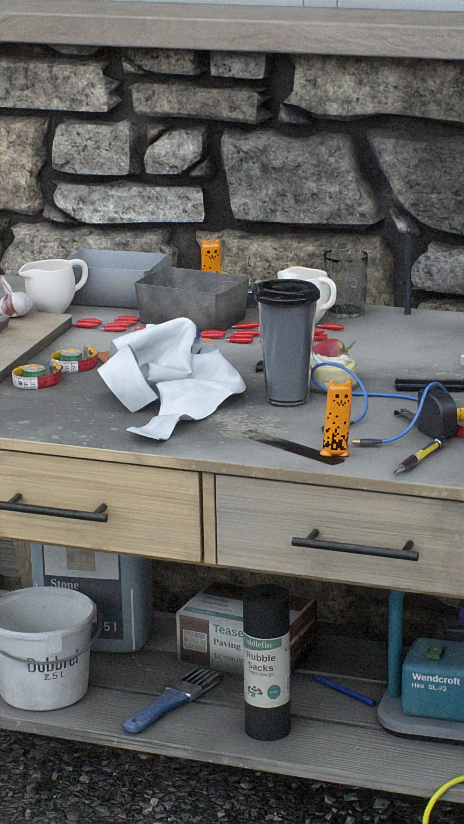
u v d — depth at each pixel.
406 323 3.099
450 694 2.893
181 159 3.321
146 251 3.413
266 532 2.561
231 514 2.569
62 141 3.385
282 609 2.854
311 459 2.541
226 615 3.124
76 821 3.204
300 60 3.199
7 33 3.313
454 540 2.473
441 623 3.452
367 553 2.472
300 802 3.245
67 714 3.008
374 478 2.475
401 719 2.925
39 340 2.990
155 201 3.379
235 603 3.166
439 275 3.238
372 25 3.097
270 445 2.592
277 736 2.920
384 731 2.941
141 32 3.231
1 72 3.382
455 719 2.906
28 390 2.823
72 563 3.153
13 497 2.654
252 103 3.245
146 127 3.365
